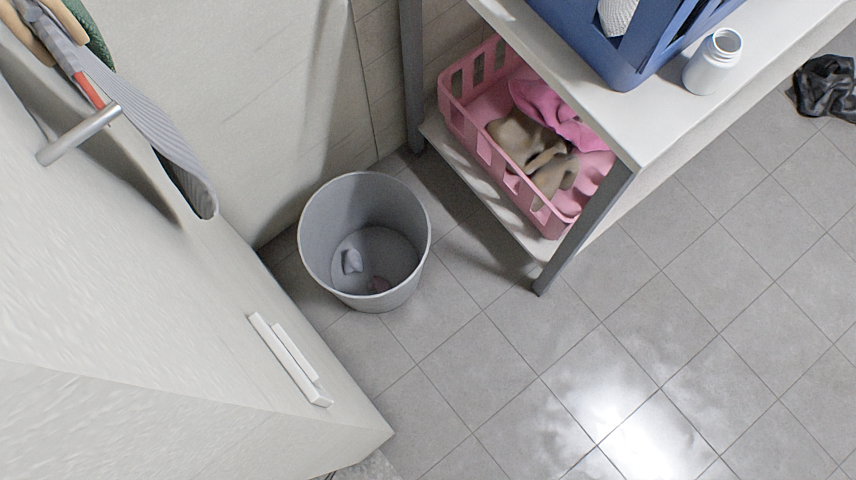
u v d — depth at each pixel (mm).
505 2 860
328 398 533
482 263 1640
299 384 489
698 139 1560
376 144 1617
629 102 821
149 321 233
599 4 752
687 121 814
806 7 861
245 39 990
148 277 283
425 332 1593
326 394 540
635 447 1520
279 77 1129
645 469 1506
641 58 726
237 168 1273
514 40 854
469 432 1529
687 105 820
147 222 388
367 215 1592
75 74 256
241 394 288
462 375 1565
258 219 1515
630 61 747
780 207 1683
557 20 820
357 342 1586
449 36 1418
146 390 182
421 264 1331
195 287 382
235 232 1383
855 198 1691
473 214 1676
